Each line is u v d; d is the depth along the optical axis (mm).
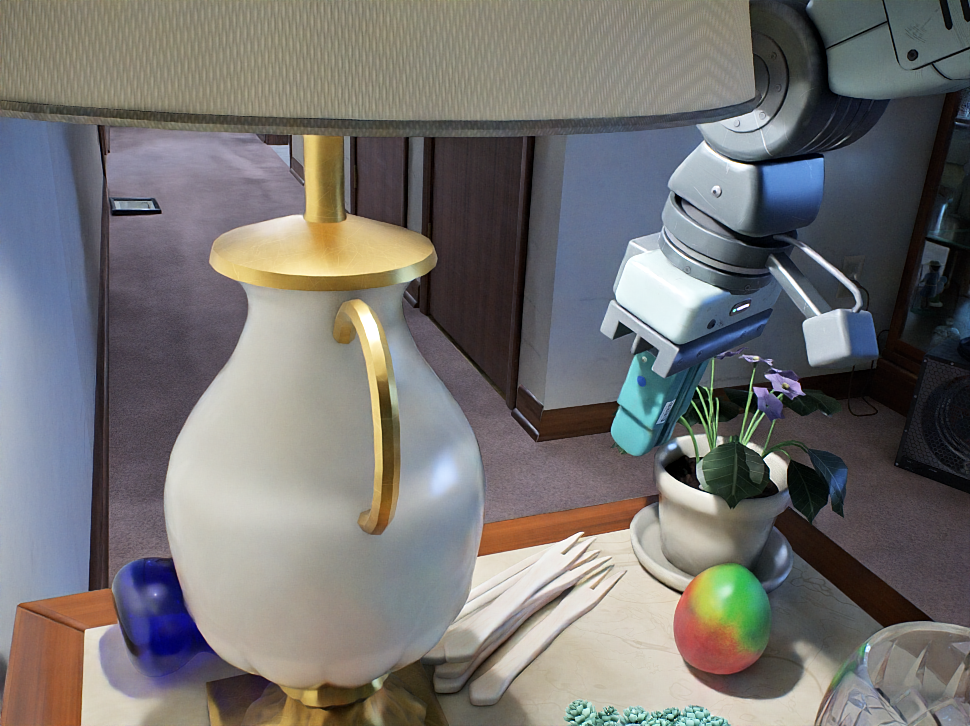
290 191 4657
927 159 2310
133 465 1974
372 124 215
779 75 386
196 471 398
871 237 2342
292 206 4345
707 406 777
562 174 1953
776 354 2377
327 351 388
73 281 1808
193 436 409
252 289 382
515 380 2299
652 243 501
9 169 1017
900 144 2259
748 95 309
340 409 388
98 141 4173
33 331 1085
